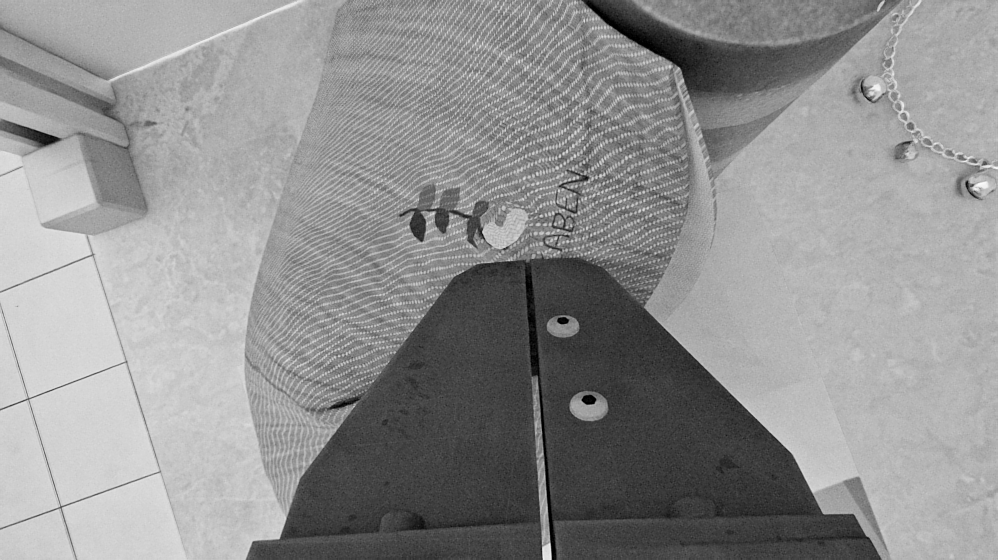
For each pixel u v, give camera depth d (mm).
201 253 255
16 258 1140
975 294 220
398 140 166
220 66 257
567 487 84
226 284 254
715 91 111
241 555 249
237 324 253
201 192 256
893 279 223
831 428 224
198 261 255
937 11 224
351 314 159
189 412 254
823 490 224
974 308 220
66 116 228
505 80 139
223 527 251
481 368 106
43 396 1126
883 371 223
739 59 96
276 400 192
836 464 223
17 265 1140
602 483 84
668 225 130
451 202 146
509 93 138
